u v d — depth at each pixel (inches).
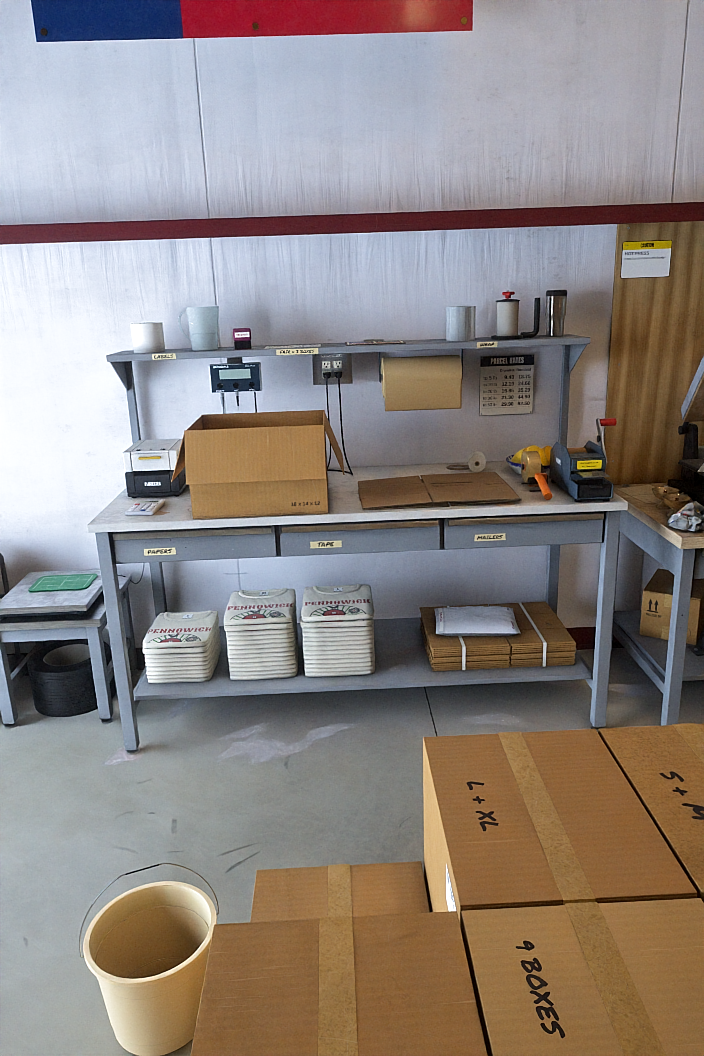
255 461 98.63
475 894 45.68
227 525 102.05
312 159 116.73
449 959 41.31
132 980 62.89
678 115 116.76
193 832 95.67
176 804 101.11
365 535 104.37
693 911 43.92
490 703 123.07
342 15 104.35
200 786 104.67
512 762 58.25
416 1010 38.45
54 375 124.69
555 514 103.81
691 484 124.99
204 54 112.17
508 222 112.94
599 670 111.08
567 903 44.76
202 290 121.67
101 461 129.06
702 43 114.05
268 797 101.85
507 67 114.05
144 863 90.70
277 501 101.81
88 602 116.46
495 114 115.82
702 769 56.67
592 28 112.97
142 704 126.56
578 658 119.87
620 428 129.33
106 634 138.24
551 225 113.27
